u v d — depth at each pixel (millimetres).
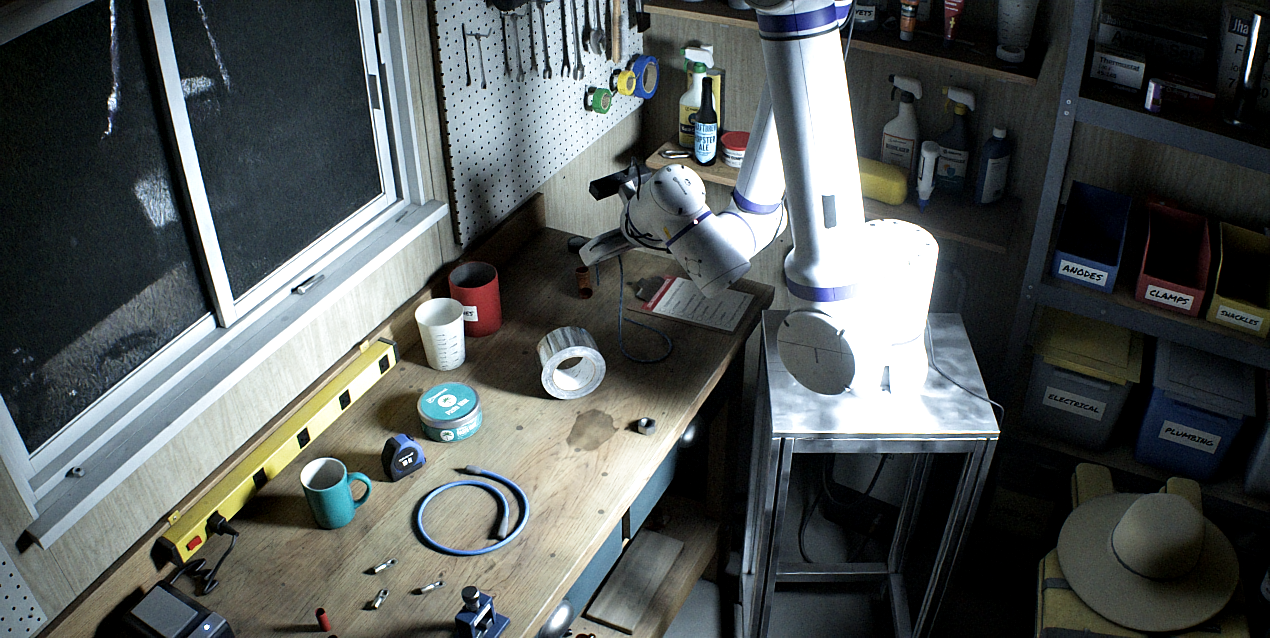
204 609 1395
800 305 1577
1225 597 1626
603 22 2365
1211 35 1880
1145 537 1648
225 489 1567
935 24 2172
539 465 1729
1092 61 1813
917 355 1796
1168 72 1758
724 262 1724
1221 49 1754
